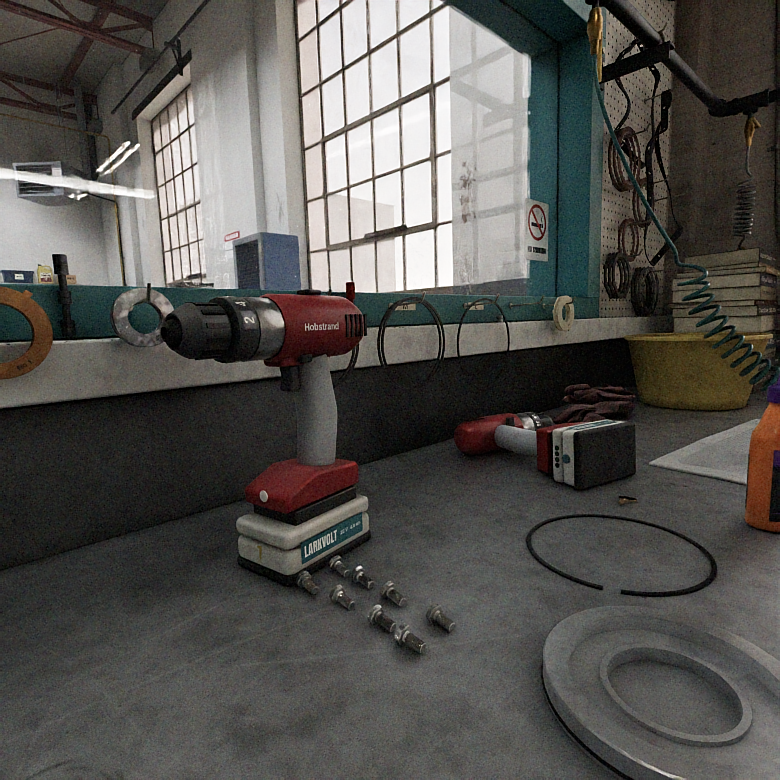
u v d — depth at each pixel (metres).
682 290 1.441
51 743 0.272
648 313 1.537
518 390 1.092
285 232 4.301
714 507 0.570
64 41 6.158
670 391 1.151
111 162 7.121
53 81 7.128
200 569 0.463
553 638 0.323
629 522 0.537
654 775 0.228
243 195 4.559
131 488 0.547
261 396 0.651
